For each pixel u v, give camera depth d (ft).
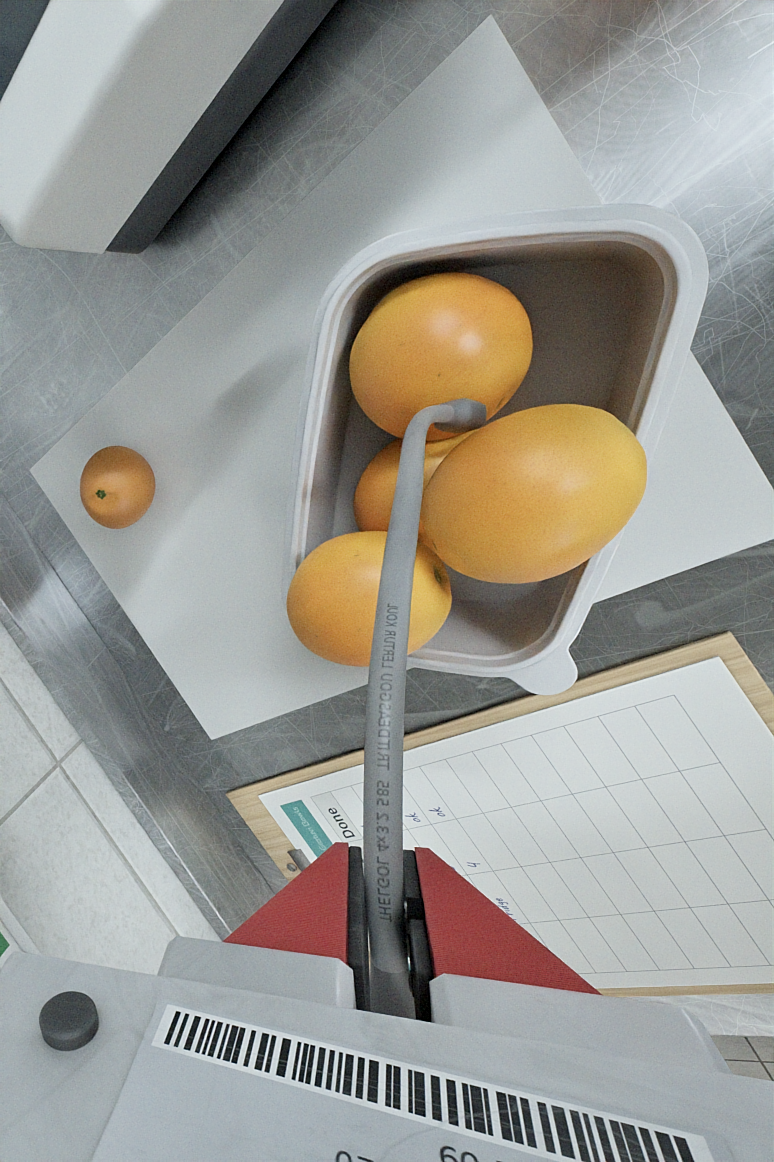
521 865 1.272
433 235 0.790
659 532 0.949
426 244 0.786
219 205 1.085
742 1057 4.016
